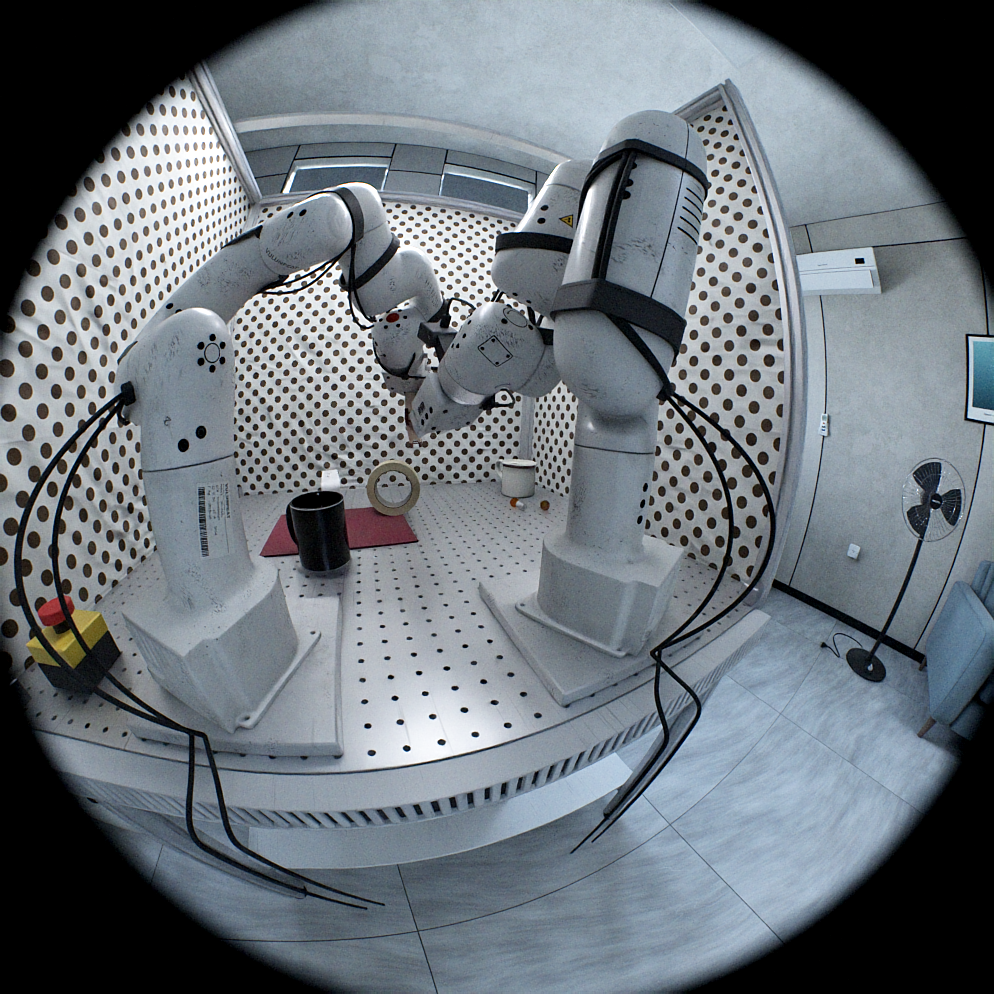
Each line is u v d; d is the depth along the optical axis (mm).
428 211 707
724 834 383
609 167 121
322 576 382
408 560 461
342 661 241
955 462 462
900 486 852
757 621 300
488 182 1401
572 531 297
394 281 341
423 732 182
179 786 64
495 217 790
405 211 681
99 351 151
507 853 462
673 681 233
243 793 88
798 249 1144
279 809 90
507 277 260
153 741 78
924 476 542
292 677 188
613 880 344
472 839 390
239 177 316
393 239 302
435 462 940
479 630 313
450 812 144
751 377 358
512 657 274
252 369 648
